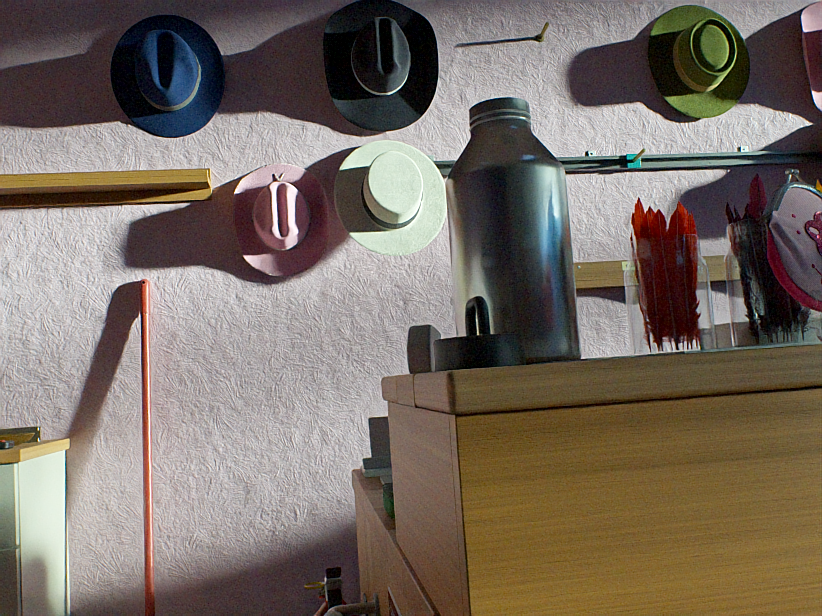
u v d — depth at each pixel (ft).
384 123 7.317
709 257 7.669
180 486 6.797
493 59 7.613
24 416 6.673
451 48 7.563
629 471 1.412
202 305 6.978
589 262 7.485
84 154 6.968
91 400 6.762
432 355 2.681
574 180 7.608
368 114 7.295
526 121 2.310
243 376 6.969
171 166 7.064
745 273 2.308
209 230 7.056
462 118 7.509
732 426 1.449
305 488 6.947
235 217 6.995
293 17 7.371
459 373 1.364
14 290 6.766
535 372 1.382
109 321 6.854
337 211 6.992
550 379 1.384
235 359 6.971
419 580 1.964
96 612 6.598
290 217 6.785
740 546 1.427
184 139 7.107
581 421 1.408
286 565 6.857
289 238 6.824
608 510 1.399
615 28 7.836
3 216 6.815
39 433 6.473
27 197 6.820
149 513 6.467
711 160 7.832
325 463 6.993
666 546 1.407
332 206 7.237
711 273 7.555
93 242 6.898
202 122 7.126
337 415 7.052
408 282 7.267
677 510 1.417
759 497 1.442
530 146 2.226
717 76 7.557
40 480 6.026
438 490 1.595
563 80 7.697
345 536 6.954
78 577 6.605
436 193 7.203
